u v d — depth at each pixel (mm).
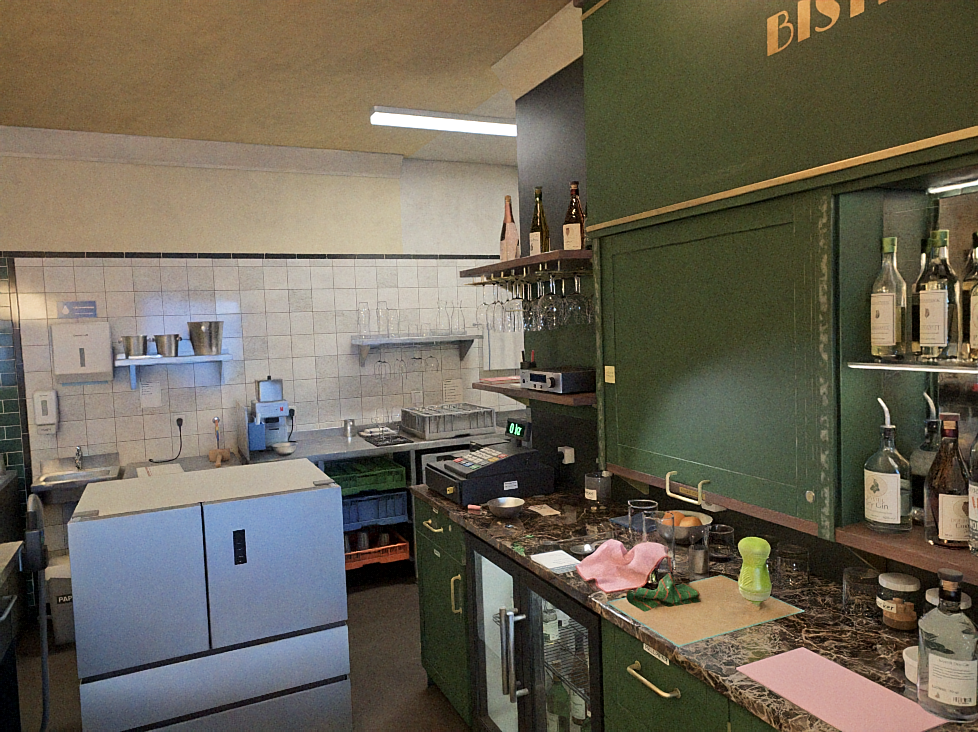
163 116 3807
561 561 2077
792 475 1731
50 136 3993
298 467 3184
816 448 1657
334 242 4768
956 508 1449
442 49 3019
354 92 3526
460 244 5153
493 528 2447
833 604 1717
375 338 4904
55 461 4127
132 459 4307
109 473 4141
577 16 2644
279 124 4025
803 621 1629
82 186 4143
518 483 2836
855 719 1232
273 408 4337
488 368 5202
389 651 3563
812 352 1650
